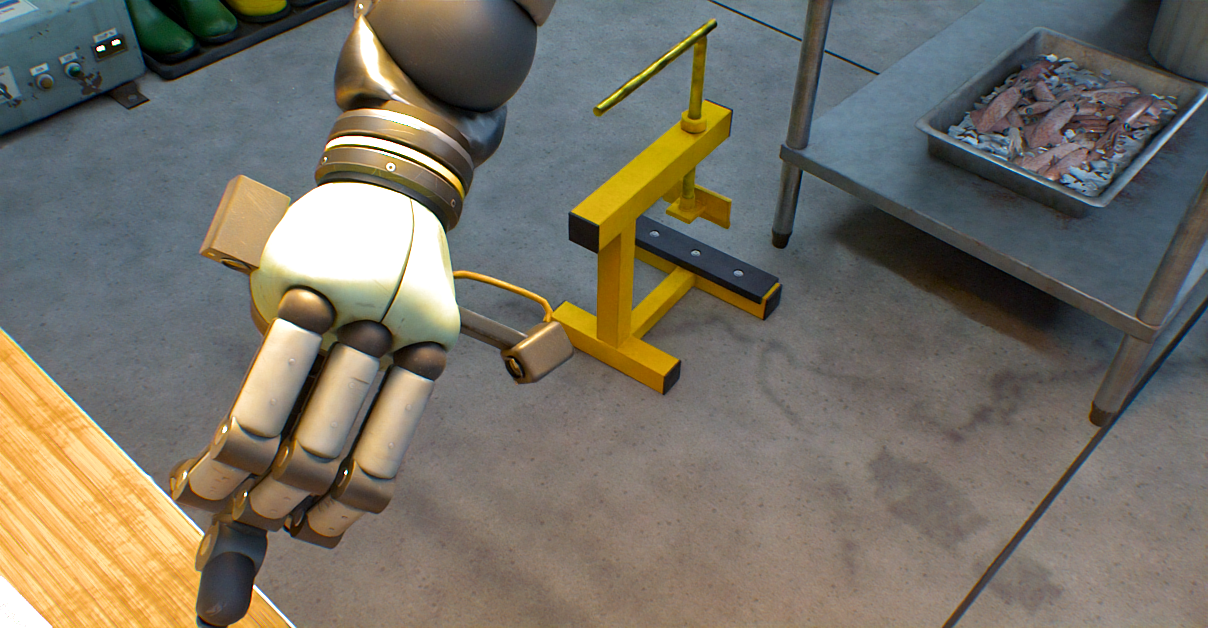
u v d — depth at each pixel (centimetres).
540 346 46.5
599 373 184.8
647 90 246.7
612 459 171.8
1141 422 178.8
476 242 208.5
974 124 190.6
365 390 40.1
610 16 269.9
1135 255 172.9
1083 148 186.8
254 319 43.9
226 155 227.1
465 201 217.4
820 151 191.7
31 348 187.4
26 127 233.0
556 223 212.9
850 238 210.8
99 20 228.1
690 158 173.3
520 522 163.2
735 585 156.1
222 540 41.6
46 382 65.1
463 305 196.2
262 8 261.0
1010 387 183.8
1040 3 229.7
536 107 241.3
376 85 43.8
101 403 178.8
